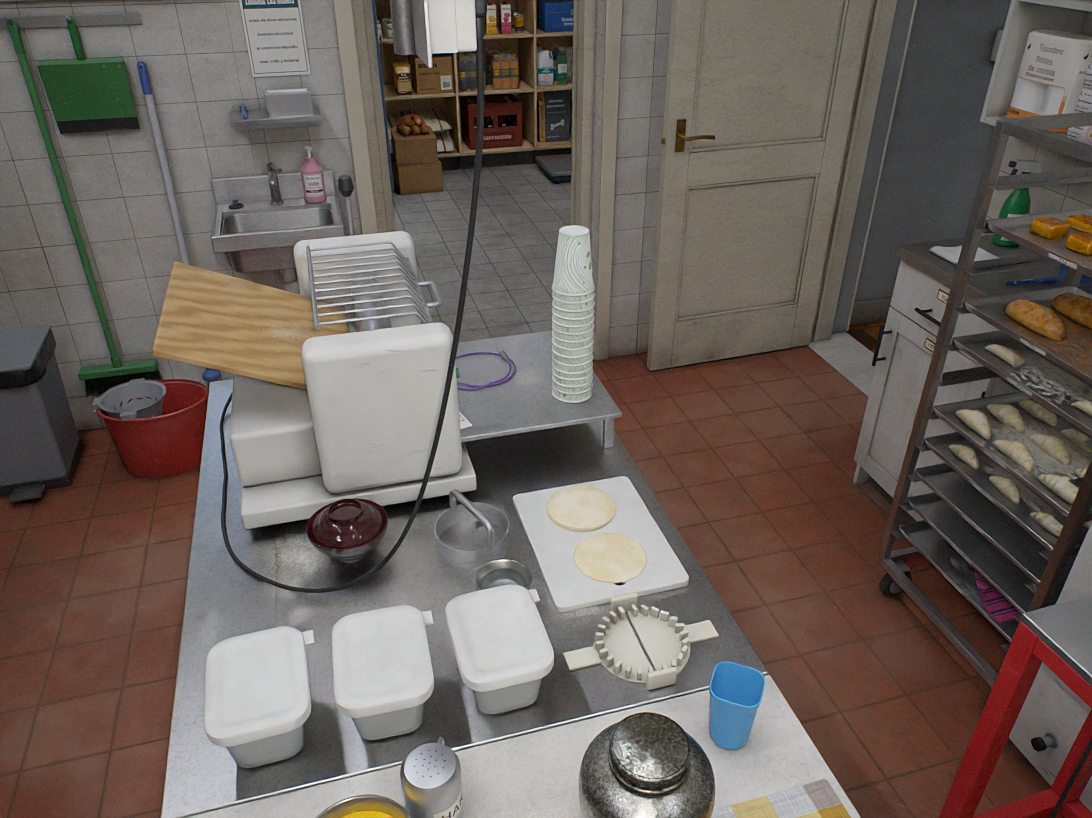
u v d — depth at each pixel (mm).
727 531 2790
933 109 3634
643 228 3538
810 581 2590
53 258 2954
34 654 2340
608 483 1533
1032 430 2118
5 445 2851
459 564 1359
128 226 2969
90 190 2876
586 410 1609
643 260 3616
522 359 1782
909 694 2228
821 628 2425
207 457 1622
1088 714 1644
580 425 1720
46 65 2612
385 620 1143
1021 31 2265
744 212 3446
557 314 1547
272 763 1056
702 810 867
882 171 3723
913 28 3416
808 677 2275
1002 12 3490
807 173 3432
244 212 2956
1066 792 1296
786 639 2390
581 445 1659
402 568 1359
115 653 2343
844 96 3306
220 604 1290
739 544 2735
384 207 3300
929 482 2267
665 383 3622
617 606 1265
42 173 2809
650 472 3071
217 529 1440
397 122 6142
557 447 1653
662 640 1224
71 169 2827
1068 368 1759
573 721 1112
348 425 1366
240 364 1354
